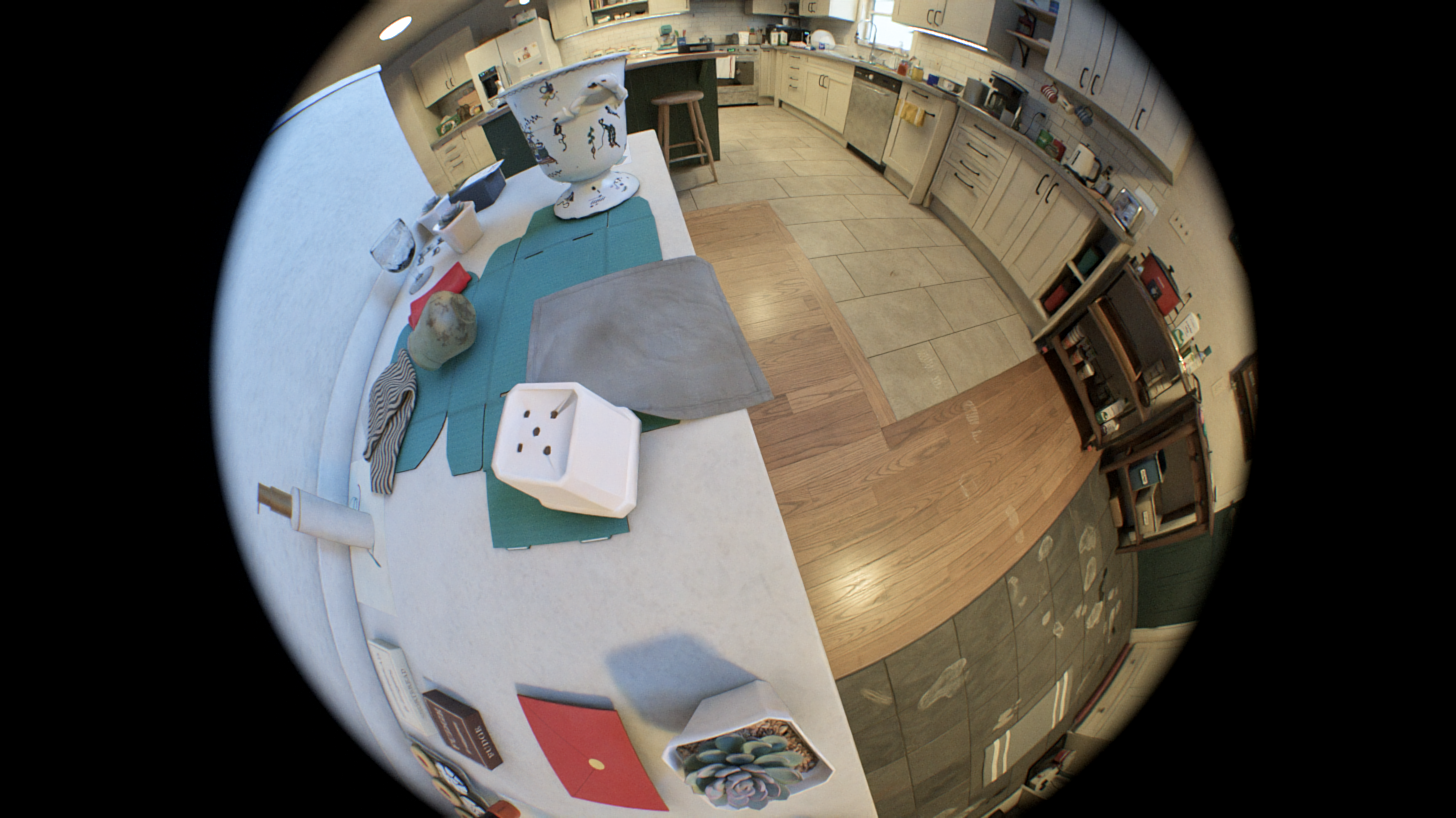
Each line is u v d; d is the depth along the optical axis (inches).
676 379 10.58
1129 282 23.25
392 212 13.19
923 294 52.47
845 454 38.87
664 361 10.92
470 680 4.58
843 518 34.96
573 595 7.26
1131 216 14.02
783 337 47.52
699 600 7.42
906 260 57.09
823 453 39.05
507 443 5.80
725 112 109.55
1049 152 27.44
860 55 67.06
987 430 39.26
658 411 9.62
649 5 59.48
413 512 7.76
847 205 66.52
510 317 12.32
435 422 9.74
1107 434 29.05
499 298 13.02
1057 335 41.97
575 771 3.01
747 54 89.02
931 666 23.19
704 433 9.85
